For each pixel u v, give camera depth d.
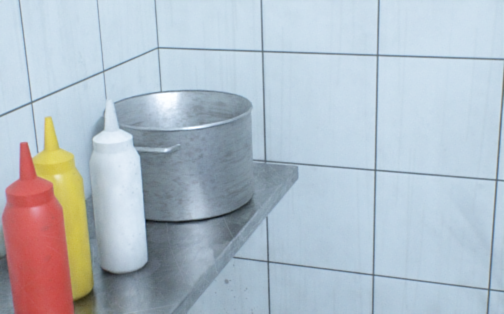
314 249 1.477
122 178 0.959
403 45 1.307
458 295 1.409
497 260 1.366
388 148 1.370
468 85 1.292
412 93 1.327
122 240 0.982
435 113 1.324
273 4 1.360
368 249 1.440
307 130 1.409
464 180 1.342
